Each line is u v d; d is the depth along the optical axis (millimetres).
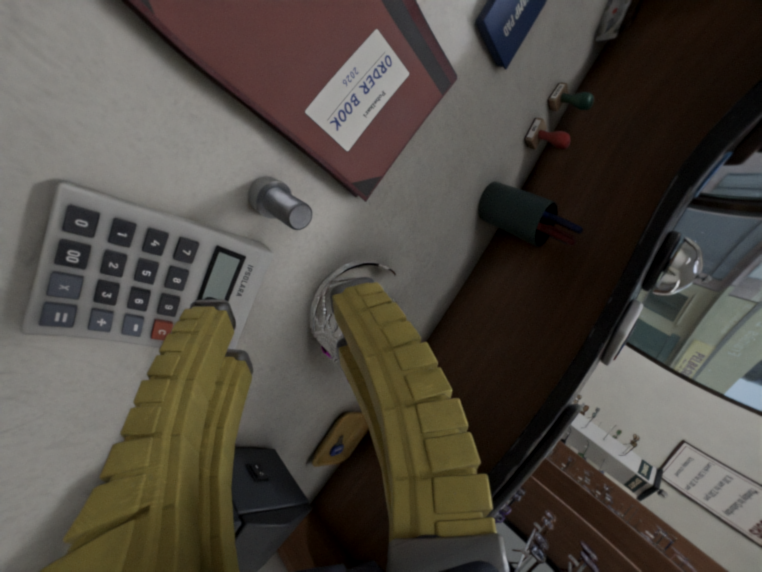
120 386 235
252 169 234
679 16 419
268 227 268
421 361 103
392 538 62
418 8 223
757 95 252
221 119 198
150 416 82
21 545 249
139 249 191
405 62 244
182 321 117
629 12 410
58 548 271
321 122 232
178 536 60
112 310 194
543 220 433
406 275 420
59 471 233
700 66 385
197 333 113
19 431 202
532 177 499
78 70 142
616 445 1837
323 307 323
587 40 426
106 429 242
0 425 195
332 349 322
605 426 2170
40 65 137
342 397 464
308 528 518
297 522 325
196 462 84
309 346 370
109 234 171
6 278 161
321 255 320
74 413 218
